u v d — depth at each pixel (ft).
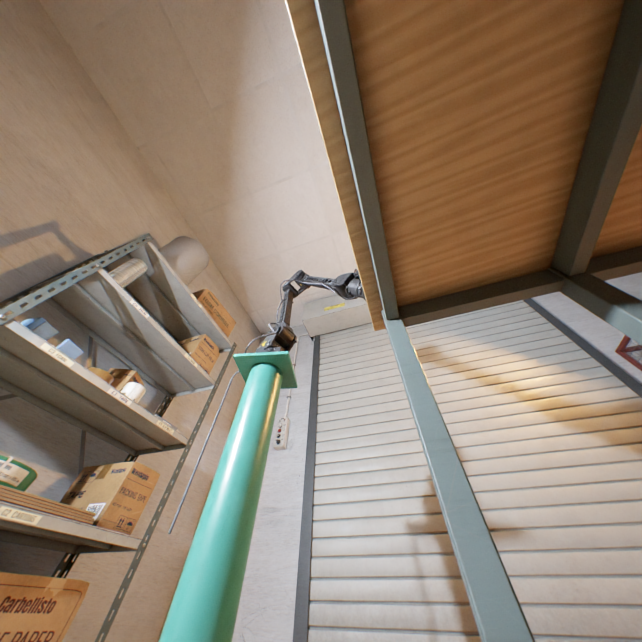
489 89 1.131
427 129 1.228
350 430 5.700
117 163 5.696
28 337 2.546
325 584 3.857
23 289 3.598
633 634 2.736
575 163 1.307
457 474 0.957
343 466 5.135
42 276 3.848
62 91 4.877
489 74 1.100
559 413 4.587
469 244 1.599
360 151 1.156
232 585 1.256
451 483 0.942
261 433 1.879
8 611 2.147
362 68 1.095
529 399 4.954
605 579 3.068
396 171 1.345
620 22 0.988
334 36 0.928
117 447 4.156
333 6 0.883
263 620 3.892
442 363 6.276
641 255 1.515
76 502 3.126
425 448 1.069
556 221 1.498
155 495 4.670
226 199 7.165
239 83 5.593
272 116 5.953
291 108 5.850
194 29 5.088
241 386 8.211
